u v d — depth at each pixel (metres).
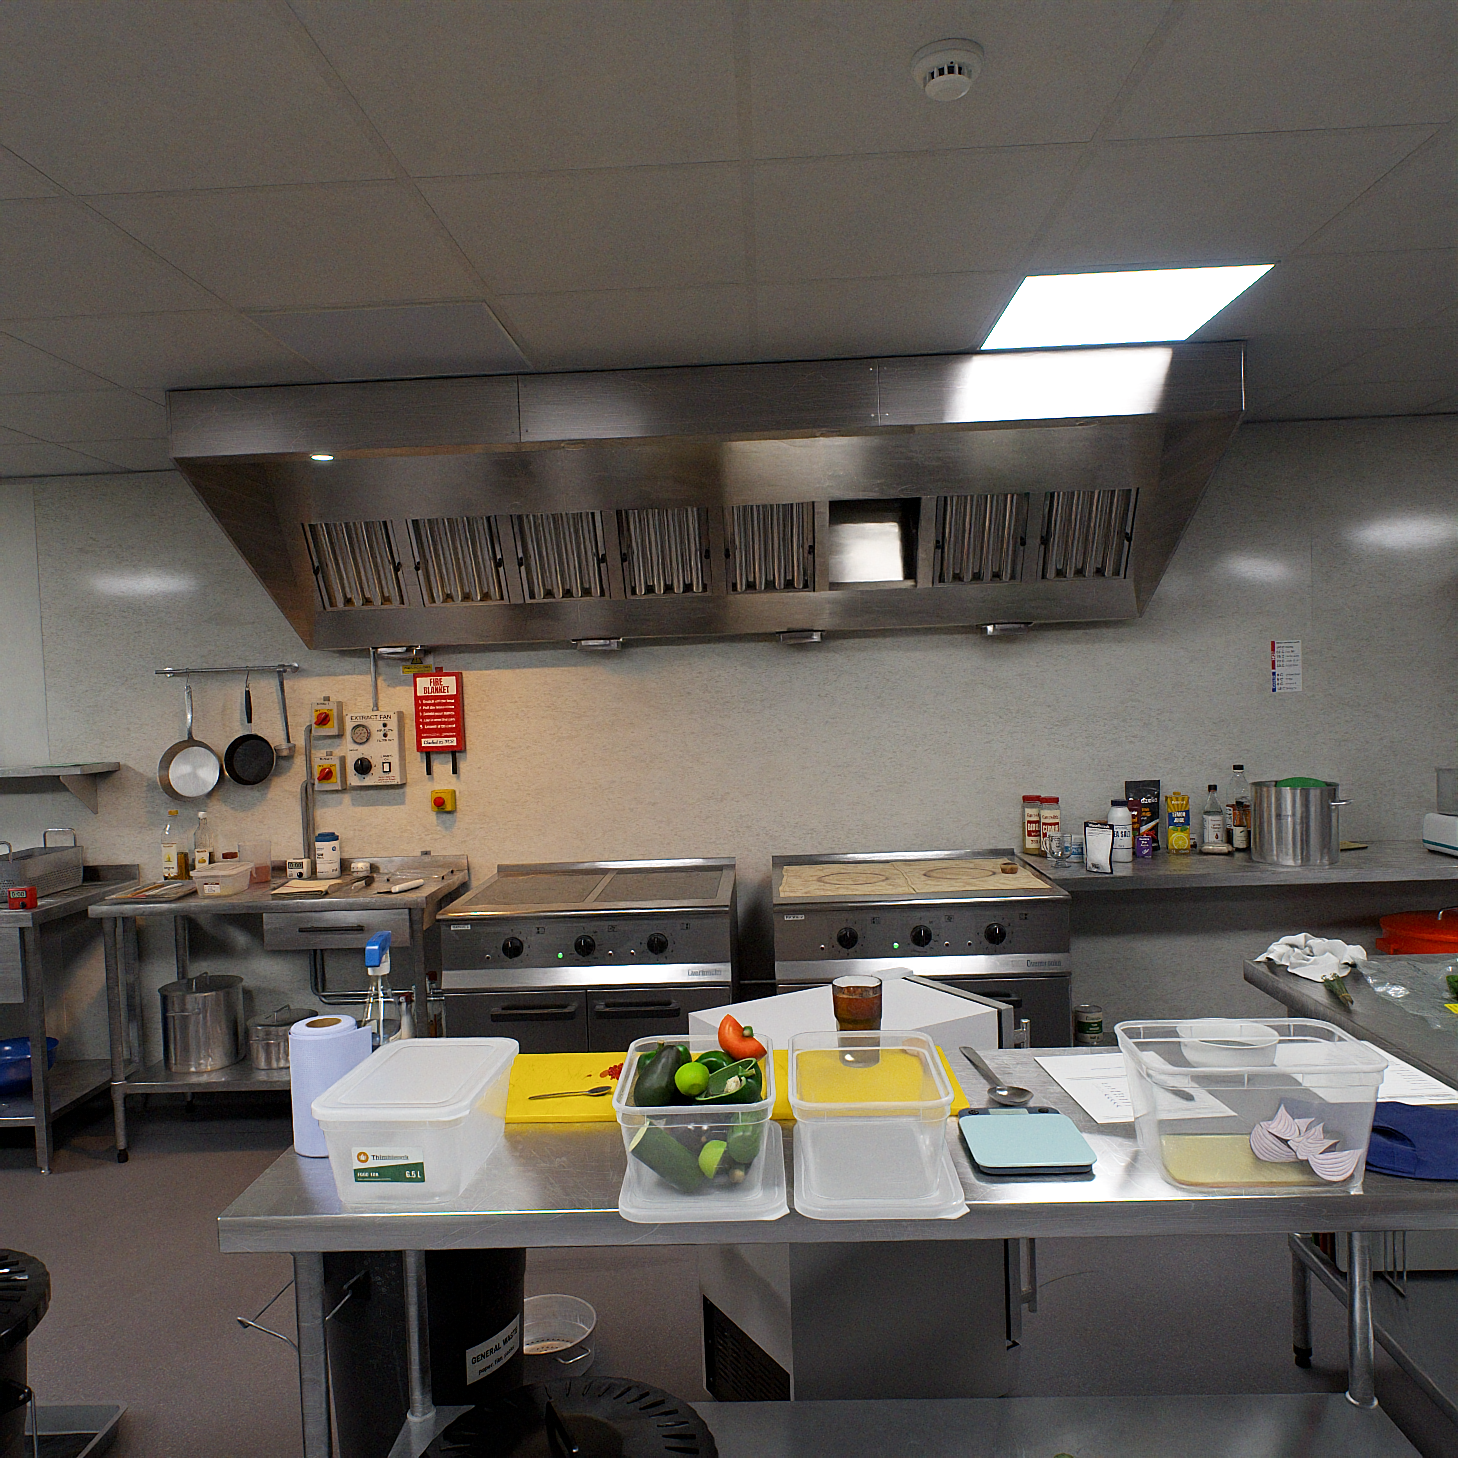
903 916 3.492
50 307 2.569
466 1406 2.034
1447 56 1.720
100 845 4.456
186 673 4.416
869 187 2.101
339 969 4.443
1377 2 1.572
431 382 3.240
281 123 1.791
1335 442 4.231
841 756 4.342
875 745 4.336
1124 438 3.790
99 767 4.293
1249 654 4.274
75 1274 3.170
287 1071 4.012
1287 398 3.873
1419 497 4.229
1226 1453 1.840
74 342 2.819
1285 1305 2.795
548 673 4.368
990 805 4.329
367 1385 2.155
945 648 4.312
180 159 1.896
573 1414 1.900
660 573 4.079
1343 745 4.276
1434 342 3.261
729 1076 1.583
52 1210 3.582
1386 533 4.238
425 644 4.210
